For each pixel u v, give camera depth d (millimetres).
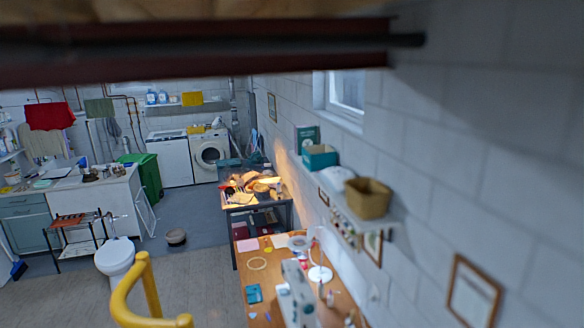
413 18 1152
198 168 5730
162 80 1086
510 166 846
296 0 1438
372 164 1598
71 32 1021
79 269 3617
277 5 1778
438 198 1147
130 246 3305
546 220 767
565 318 747
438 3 1022
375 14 1393
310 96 2410
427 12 1077
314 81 2319
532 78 757
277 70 1239
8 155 3625
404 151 1316
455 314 1101
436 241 1187
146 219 4518
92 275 3511
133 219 3999
